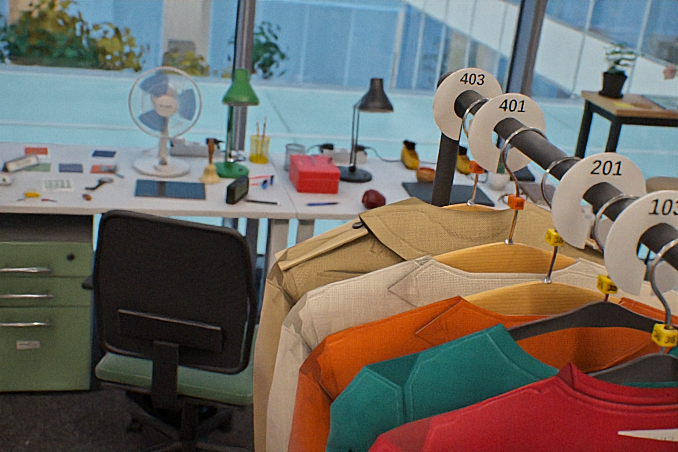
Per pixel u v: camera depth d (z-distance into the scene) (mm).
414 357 774
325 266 1059
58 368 3287
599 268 1028
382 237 1058
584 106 4337
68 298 3199
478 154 1002
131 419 3147
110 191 3234
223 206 3224
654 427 729
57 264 3145
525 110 995
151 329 2540
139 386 2700
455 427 692
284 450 1011
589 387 707
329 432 806
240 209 3215
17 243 3086
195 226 2394
